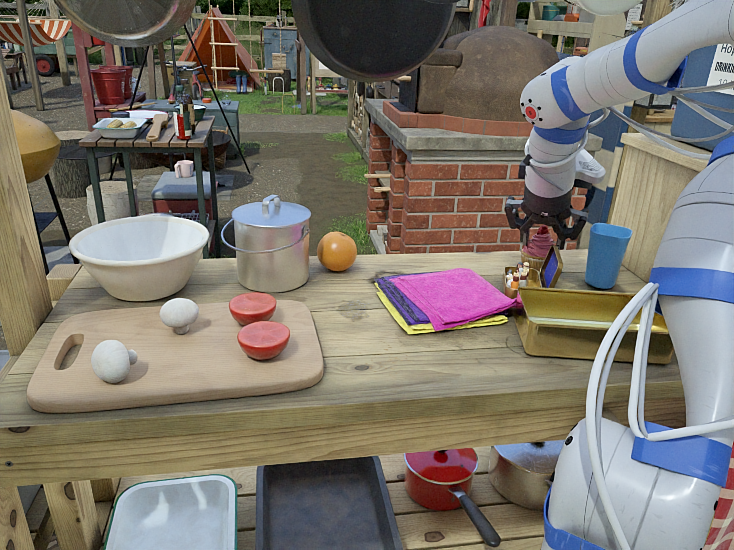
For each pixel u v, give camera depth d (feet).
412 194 8.223
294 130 21.383
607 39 9.427
